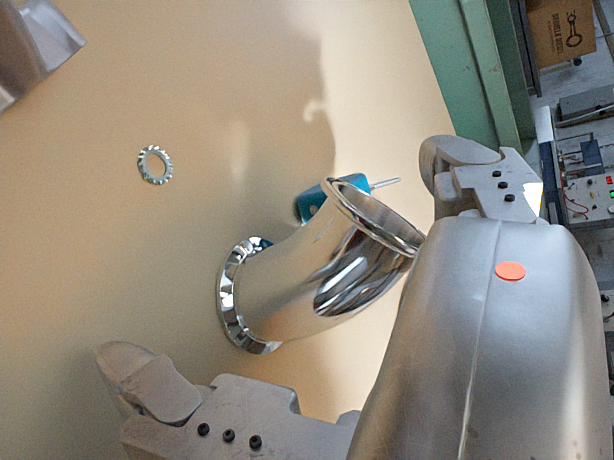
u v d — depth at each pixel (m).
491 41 0.640
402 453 0.063
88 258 0.154
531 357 0.064
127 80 0.179
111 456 0.151
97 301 0.155
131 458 0.095
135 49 0.185
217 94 0.226
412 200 0.478
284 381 0.240
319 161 0.310
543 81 5.833
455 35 0.666
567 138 4.545
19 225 0.137
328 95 0.337
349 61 0.382
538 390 0.061
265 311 0.198
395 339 0.077
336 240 0.176
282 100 0.279
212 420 0.094
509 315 0.070
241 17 0.254
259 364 0.224
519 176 0.120
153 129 0.187
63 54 0.130
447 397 0.064
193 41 0.216
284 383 0.240
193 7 0.220
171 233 0.188
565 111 5.019
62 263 0.146
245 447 0.087
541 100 5.592
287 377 0.243
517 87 1.236
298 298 0.188
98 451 0.148
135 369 0.115
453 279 0.080
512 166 0.128
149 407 0.100
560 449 0.057
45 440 0.134
